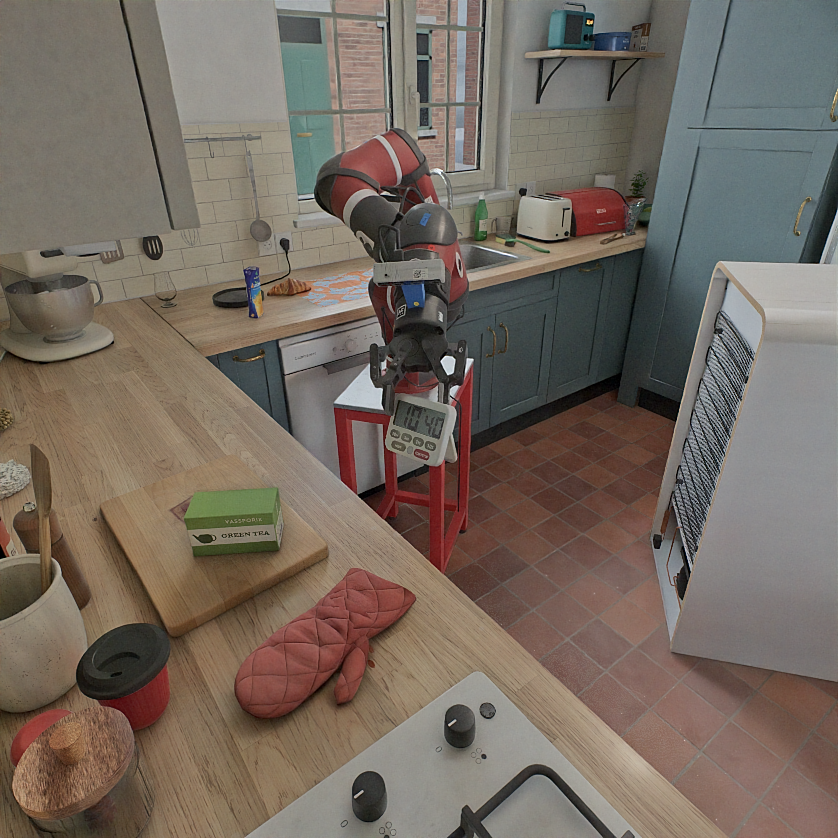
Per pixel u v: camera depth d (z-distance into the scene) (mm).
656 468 2712
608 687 1719
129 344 1722
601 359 3119
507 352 2640
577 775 612
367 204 1091
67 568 794
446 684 713
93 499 1055
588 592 2044
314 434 2129
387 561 902
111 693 605
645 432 3001
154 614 817
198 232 2169
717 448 1618
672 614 1924
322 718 677
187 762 636
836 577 1559
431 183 1271
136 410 1355
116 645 647
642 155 3404
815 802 1447
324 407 2109
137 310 1999
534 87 2866
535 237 2857
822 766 1522
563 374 2974
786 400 1362
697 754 1548
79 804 504
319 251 2494
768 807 1437
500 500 2512
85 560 916
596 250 2674
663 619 1937
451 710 647
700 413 1820
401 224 867
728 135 2413
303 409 2056
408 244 830
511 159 2941
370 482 2402
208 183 2125
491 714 672
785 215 2341
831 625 1636
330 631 736
